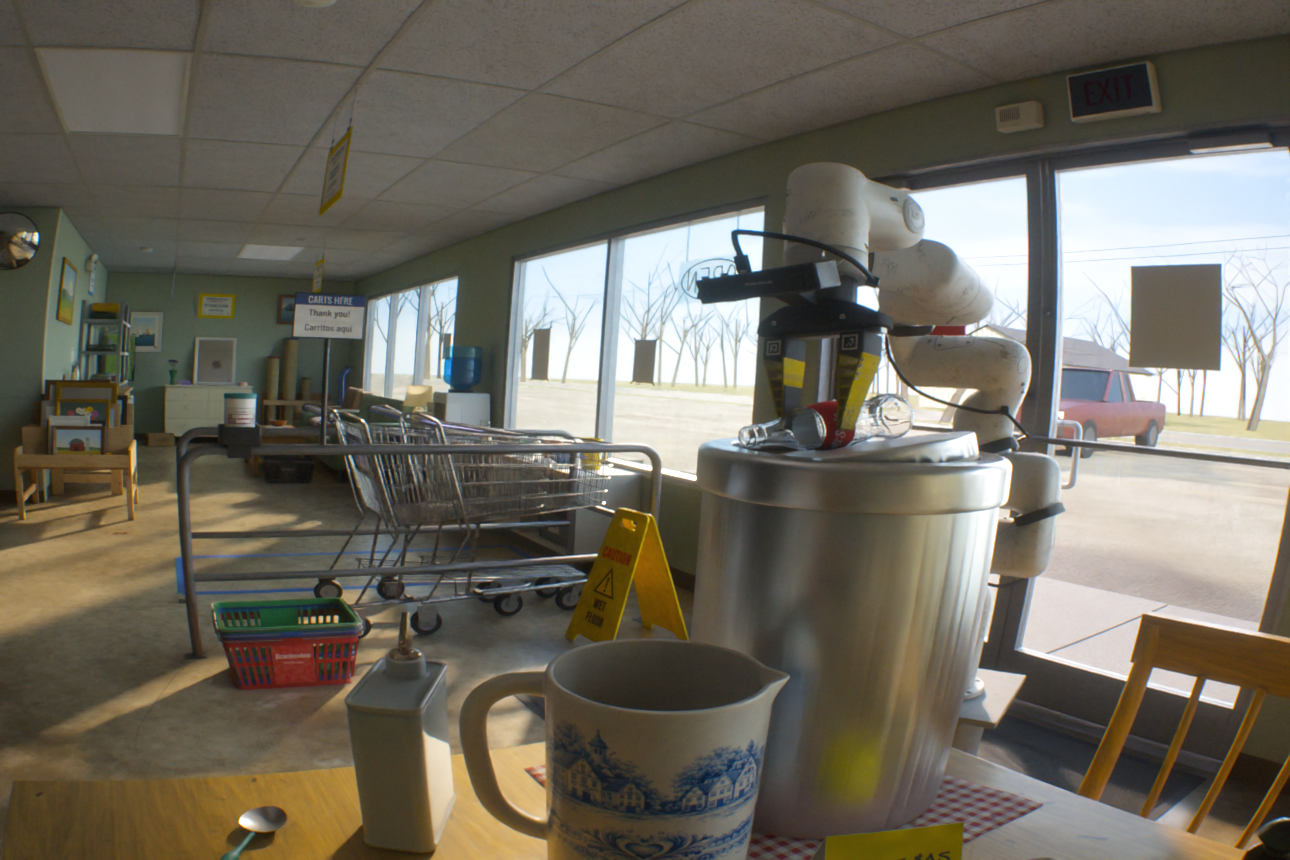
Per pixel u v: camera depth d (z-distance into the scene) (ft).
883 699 1.944
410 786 1.788
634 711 1.544
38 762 4.838
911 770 2.007
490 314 19.788
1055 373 7.808
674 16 6.858
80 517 14.215
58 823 1.545
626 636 10.231
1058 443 7.520
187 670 7.530
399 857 1.772
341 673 7.786
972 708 3.346
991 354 3.274
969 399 3.521
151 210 16.076
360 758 1.780
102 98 8.278
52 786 1.730
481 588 11.308
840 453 2.046
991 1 5.787
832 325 2.298
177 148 11.096
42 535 12.322
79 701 6.194
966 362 3.329
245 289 30.687
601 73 8.576
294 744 6.234
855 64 7.795
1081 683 7.249
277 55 7.578
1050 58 6.837
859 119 9.685
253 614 8.095
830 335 2.362
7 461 14.687
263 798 1.973
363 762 1.780
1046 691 7.592
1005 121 7.659
